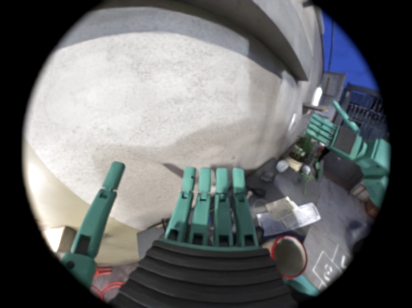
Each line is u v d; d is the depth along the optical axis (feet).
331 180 3.424
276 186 1.051
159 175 0.507
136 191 0.469
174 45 0.229
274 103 0.778
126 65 0.193
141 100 0.286
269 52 0.425
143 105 0.300
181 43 0.234
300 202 0.777
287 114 1.146
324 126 0.496
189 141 0.503
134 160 0.384
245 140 0.803
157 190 0.556
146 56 0.210
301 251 0.265
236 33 0.279
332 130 0.449
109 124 0.257
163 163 0.483
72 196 0.229
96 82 0.164
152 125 0.359
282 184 1.062
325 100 2.837
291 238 0.354
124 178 0.391
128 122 0.298
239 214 0.215
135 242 0.794
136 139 0.348
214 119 0.513
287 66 0.586
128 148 0.344
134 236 0.707
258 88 0.561
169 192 0.628
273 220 0.691
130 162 0.376
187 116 0.423
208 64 0.331
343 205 1.904
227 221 0.201
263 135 0.969
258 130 0.847
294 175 1.166
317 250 1.168
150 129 0.362
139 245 0.516
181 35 0.213
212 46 0.287
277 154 1.977
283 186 1.031
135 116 0.303
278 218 0.692
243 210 0.224
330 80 2.201
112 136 0.283
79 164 0.227
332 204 2.255
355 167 1.988
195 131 0.490
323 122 0.503
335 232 1.271
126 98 0.253
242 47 0.339
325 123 0.491
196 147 0.550
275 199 0.892
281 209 0.767
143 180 0.463
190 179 0.310
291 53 0.366
